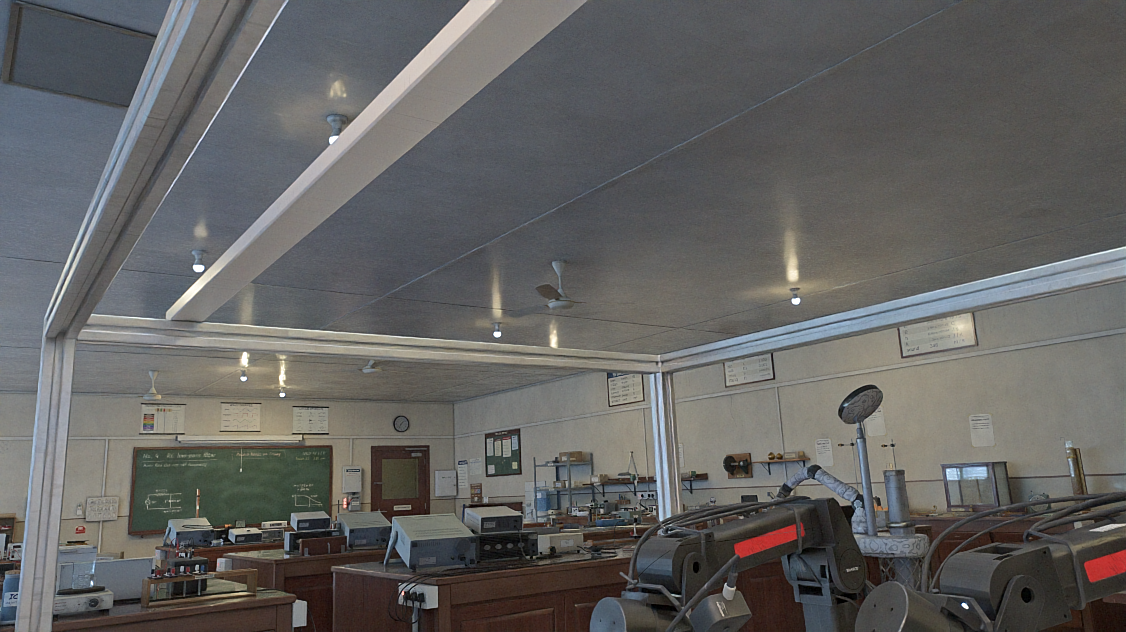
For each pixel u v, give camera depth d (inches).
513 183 189.17
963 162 189.54
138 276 250.93
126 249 24.05
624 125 161.60
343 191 23.52
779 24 128.61
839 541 40.13
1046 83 152.92
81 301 30.79
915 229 239.39
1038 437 287.64
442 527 168.06
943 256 270.63
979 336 307.04
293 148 165.32
